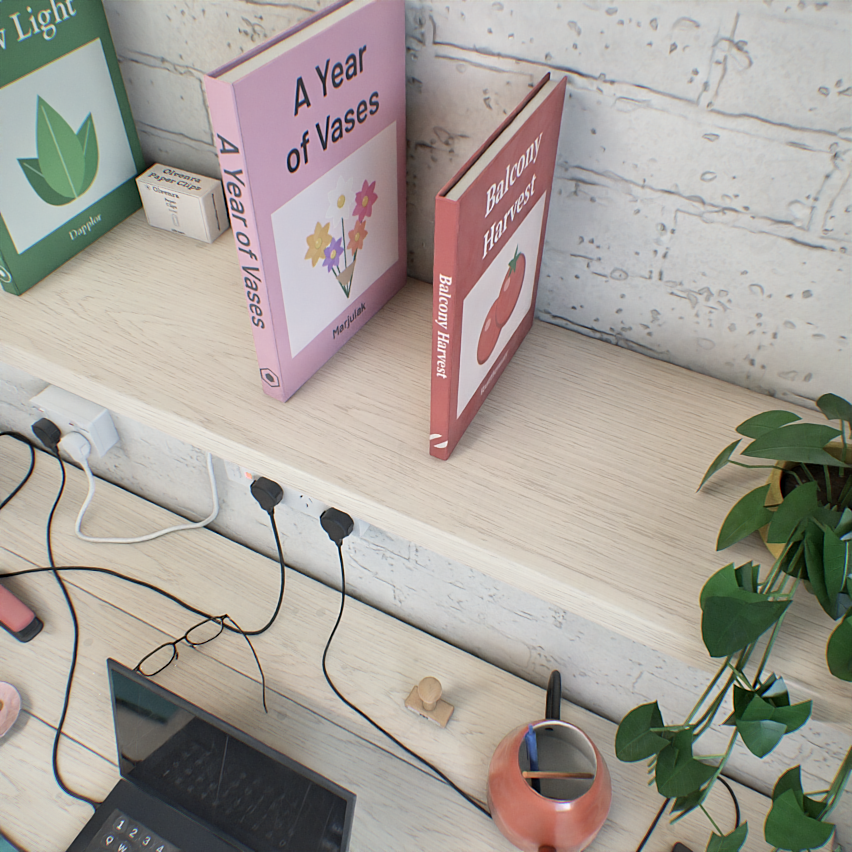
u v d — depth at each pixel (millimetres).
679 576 537
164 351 675
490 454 605
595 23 529
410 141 654
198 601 1222
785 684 491
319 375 659
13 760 1063
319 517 1012
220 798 939
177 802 992
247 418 626
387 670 1152
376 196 634
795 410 640
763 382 649
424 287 737
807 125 510
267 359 610
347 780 1051
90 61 701
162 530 1297
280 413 630
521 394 648
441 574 1082
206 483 1228
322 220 583
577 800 933
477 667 1157
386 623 1201
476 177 460
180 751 930
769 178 542
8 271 700
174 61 714
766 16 482
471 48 579
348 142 572
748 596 473
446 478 589
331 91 533
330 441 611
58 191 718
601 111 565
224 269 751
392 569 1135
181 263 756
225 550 1283
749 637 465
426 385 653
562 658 1079
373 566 1155
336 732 1092
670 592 528
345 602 1224
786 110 510
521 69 572
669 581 534
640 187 589
